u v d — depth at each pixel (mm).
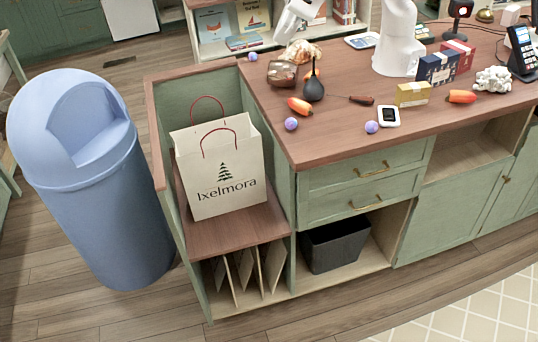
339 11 2646
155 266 1703
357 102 1116
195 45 2425
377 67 1230
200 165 1099
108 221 1403
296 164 947
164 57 3678
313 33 2611
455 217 1403
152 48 3895
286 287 1534
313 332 1470
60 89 1177
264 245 1582
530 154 1268
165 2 4483
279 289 1531
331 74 1261
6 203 2127
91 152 1261
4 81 3748
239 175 1164
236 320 1557
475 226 1496
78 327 1607
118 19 3954
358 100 1098
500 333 1308
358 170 1064
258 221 1216
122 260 1565
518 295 1411
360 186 1105
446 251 1655
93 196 1306
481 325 1354
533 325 1292
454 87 1116
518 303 1384
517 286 1444
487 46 1299
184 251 1105
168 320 1593
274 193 1302
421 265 1624
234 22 2706
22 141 1158
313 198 1087
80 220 1368
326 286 1519
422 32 1346
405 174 1123
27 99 1165
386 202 1194
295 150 984
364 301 1539
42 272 1865
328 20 2766
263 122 1198
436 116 1016
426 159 1103
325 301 1568
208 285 1589
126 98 3145
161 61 3616
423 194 1222
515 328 1306
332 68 1292
